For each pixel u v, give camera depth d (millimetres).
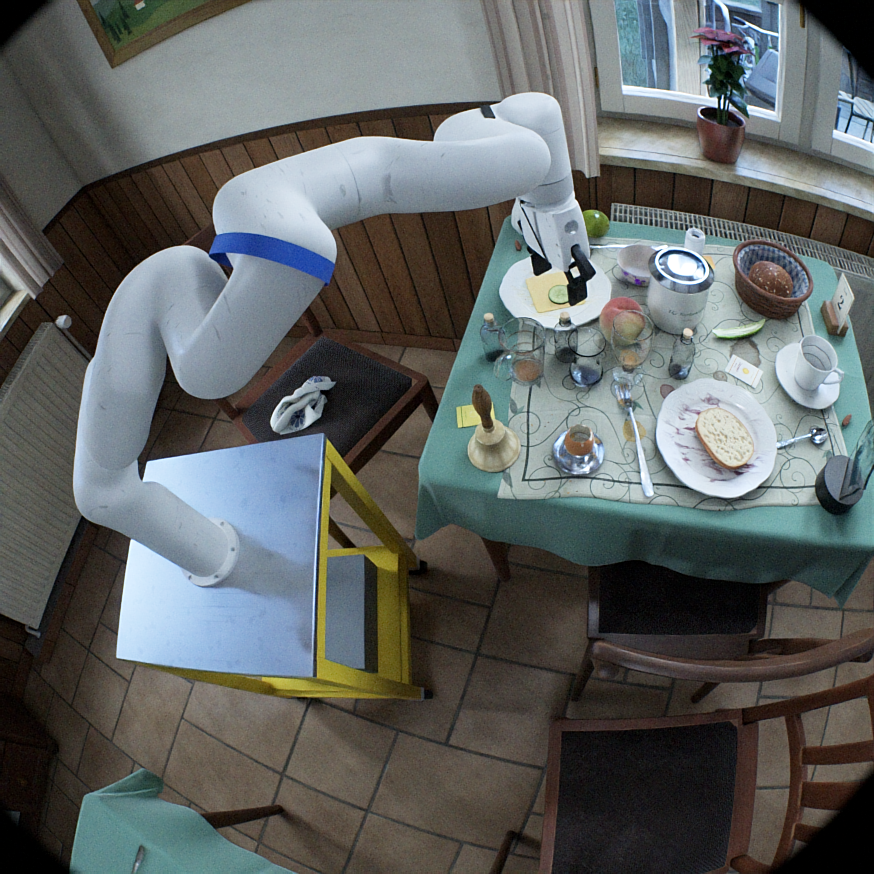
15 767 1073
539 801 1060
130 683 1475
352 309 1878
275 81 1088
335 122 1172
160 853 528
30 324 1537
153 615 770
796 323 786
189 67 1066
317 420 1275
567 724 800
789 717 565
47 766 1234
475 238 1410
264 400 1362
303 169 409
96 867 501
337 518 1660
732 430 689
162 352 484
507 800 1081
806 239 926
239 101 1164
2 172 1210
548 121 488
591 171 991
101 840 539
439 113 1076
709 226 1036
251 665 692
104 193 1617
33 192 1383
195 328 410
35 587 1539
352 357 1368
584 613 1322
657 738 728
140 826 582
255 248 366
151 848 533
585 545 795
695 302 756
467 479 791
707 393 750
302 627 711
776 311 781
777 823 789
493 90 985
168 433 2056
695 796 634
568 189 571
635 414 779
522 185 473
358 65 1006
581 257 625
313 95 1112
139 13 867
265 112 1188
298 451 881
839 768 800
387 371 1317
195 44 992
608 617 882
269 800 1186
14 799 1011
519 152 444
